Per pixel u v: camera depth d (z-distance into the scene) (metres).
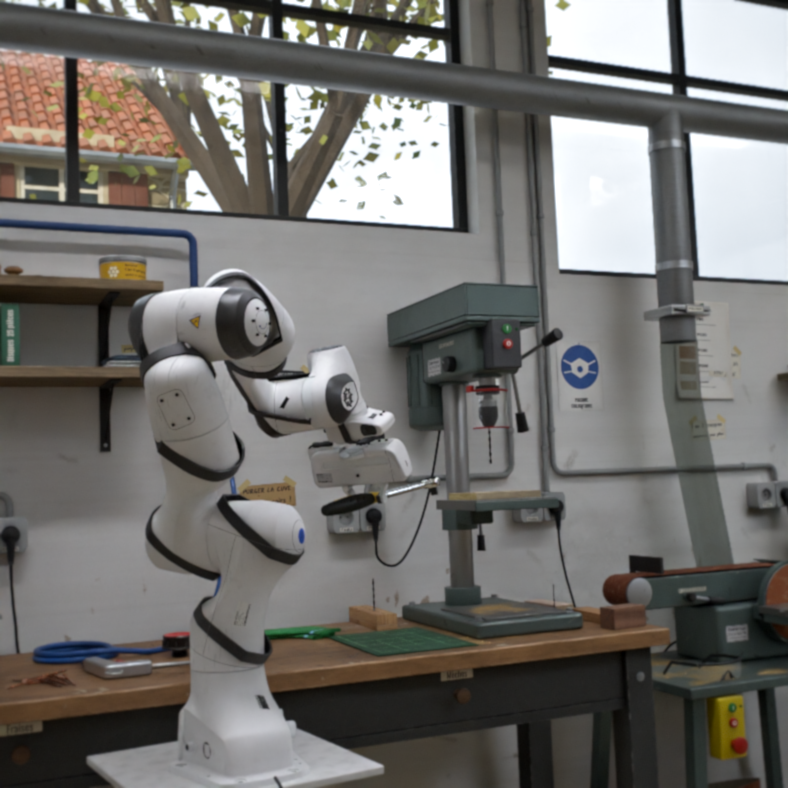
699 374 3.072
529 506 2.248
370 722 1.961
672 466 2.984
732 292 3.151
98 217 2.417
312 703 1.920
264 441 2.526
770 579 2.672
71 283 2.165
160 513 1.549
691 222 3.190
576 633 2.174
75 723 1.753
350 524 2.544
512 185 2.875
